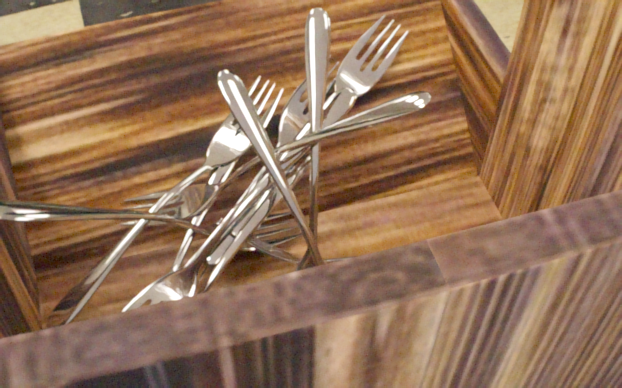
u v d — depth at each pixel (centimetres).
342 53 48.1
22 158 44.3
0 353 15.5
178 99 46.1
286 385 18.0
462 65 48.5
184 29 46.1
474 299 17.6
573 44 35.6
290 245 46.1
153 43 45.8
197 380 16.6
